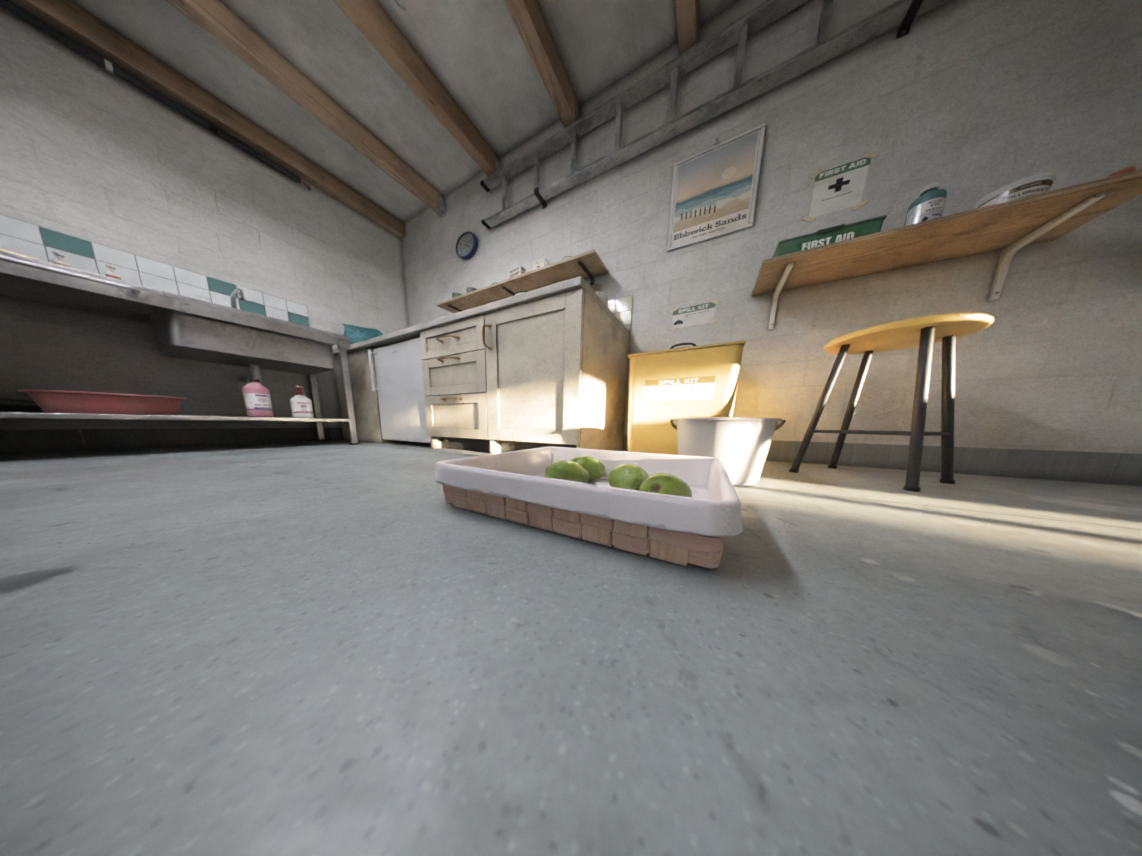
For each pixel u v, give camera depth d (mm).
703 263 1187
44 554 285
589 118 1280
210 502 469
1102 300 736
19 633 182
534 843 95
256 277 1557
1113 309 730
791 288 1047
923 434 633
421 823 99
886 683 156
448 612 208
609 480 545
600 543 327
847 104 915
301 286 1726
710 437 659
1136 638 193
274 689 147
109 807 102
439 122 1440
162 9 1056
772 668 165
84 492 518
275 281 1624
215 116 1344
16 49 992
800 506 501
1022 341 808
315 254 1770
